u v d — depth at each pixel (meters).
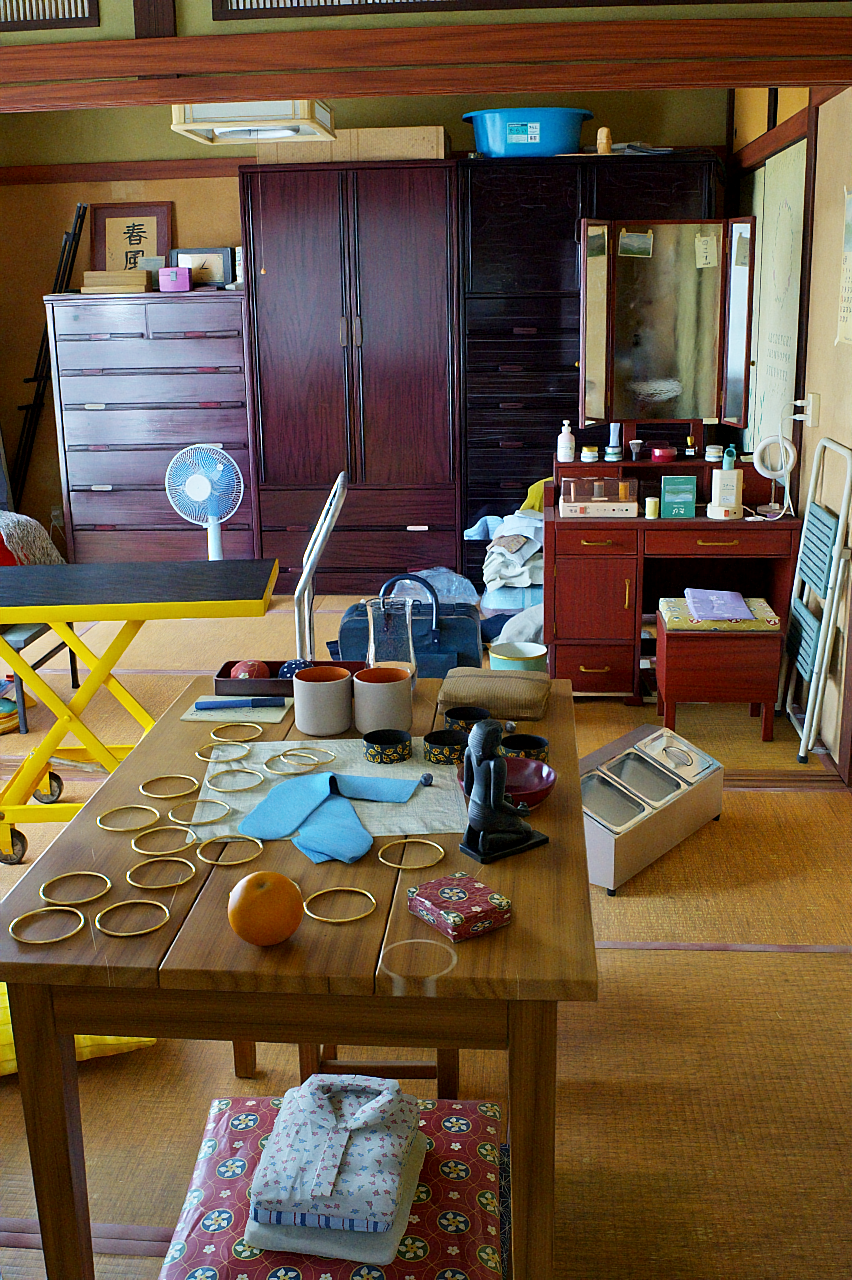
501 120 5.028
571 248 5.089
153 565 3.167
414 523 5.449
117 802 1.521
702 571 4.267
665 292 4.004
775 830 3.081
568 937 1.186
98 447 5.606
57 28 3.001
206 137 4.512
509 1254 1.729
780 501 4.061
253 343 5.297
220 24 2.975
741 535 3.836
